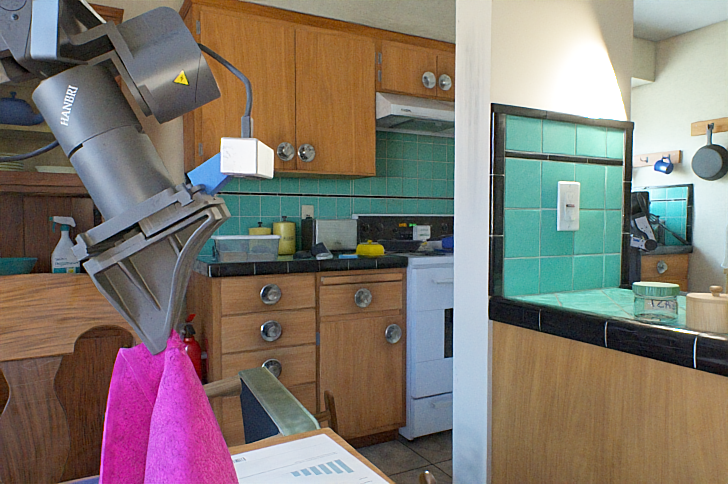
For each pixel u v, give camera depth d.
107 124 0.367
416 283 2.441
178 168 2.558
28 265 2.089
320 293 2.279
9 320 0.906
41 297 0.932
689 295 0.830
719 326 0.788
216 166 0.384
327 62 2.570
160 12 0.381
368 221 2.990
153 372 0.404
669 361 0.796
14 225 2.241
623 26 1.316
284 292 2.200
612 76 1.305
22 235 2.256
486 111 1.135
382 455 2.424
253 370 1.577
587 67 1.261
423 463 2.344
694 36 3.503
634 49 3.625
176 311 0.411
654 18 3.300
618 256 1.333
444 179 3.308
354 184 3.007
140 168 0.374
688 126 3.549
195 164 2.307
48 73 0.387
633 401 0.862
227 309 2.090
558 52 1.213
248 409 1.480
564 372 0.985
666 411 0.814
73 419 2.007
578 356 0.956
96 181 0.369
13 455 0.896
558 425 1.000
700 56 3.472
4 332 0.900
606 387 0.906
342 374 2.347
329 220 2.644
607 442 0.907
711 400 0.756
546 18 1.191
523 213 1.172
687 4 3.091
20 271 2.066
